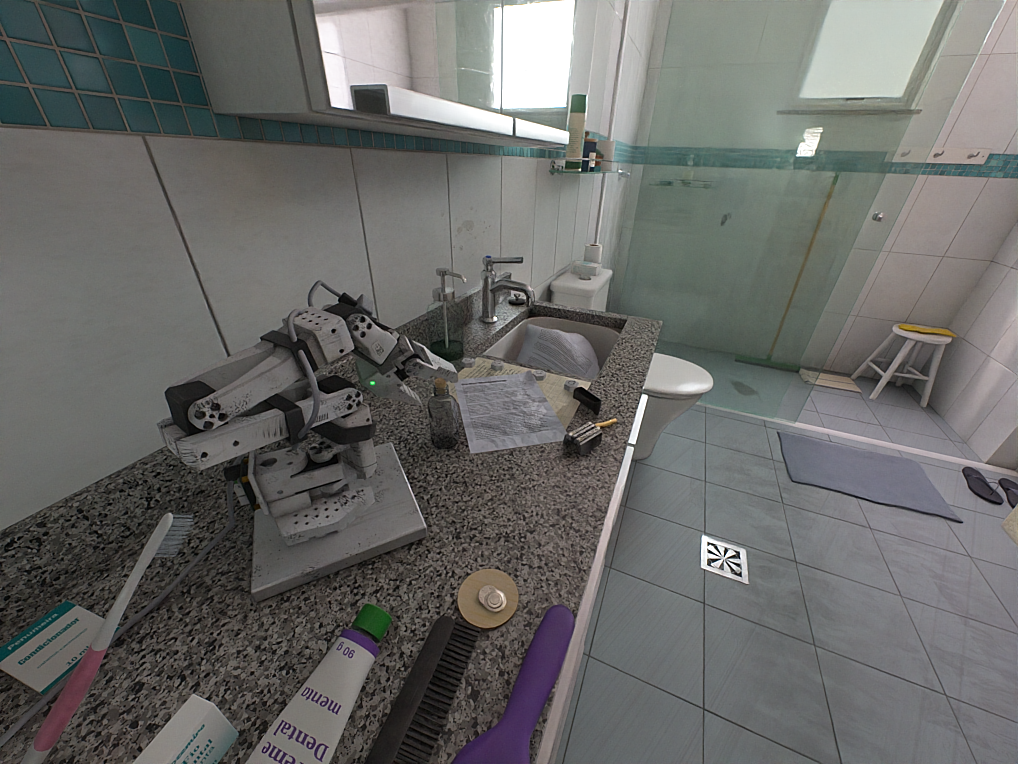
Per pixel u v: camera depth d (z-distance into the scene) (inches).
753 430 81.25
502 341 37.92
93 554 14.44
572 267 64.00
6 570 12.44
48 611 13.13
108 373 14.23
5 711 10.79
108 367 14.19
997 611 48.95
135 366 14.92
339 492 17.27
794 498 64.74
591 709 38.75
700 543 56.33
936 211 84.86
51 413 13.10
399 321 28.90
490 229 38.67
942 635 46.17
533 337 38.16
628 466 31.99
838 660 43.41
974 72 74.29
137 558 14.93
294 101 13.72
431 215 29.50
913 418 87.37
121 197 13.46
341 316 13.71
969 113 76.81
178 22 13.81
